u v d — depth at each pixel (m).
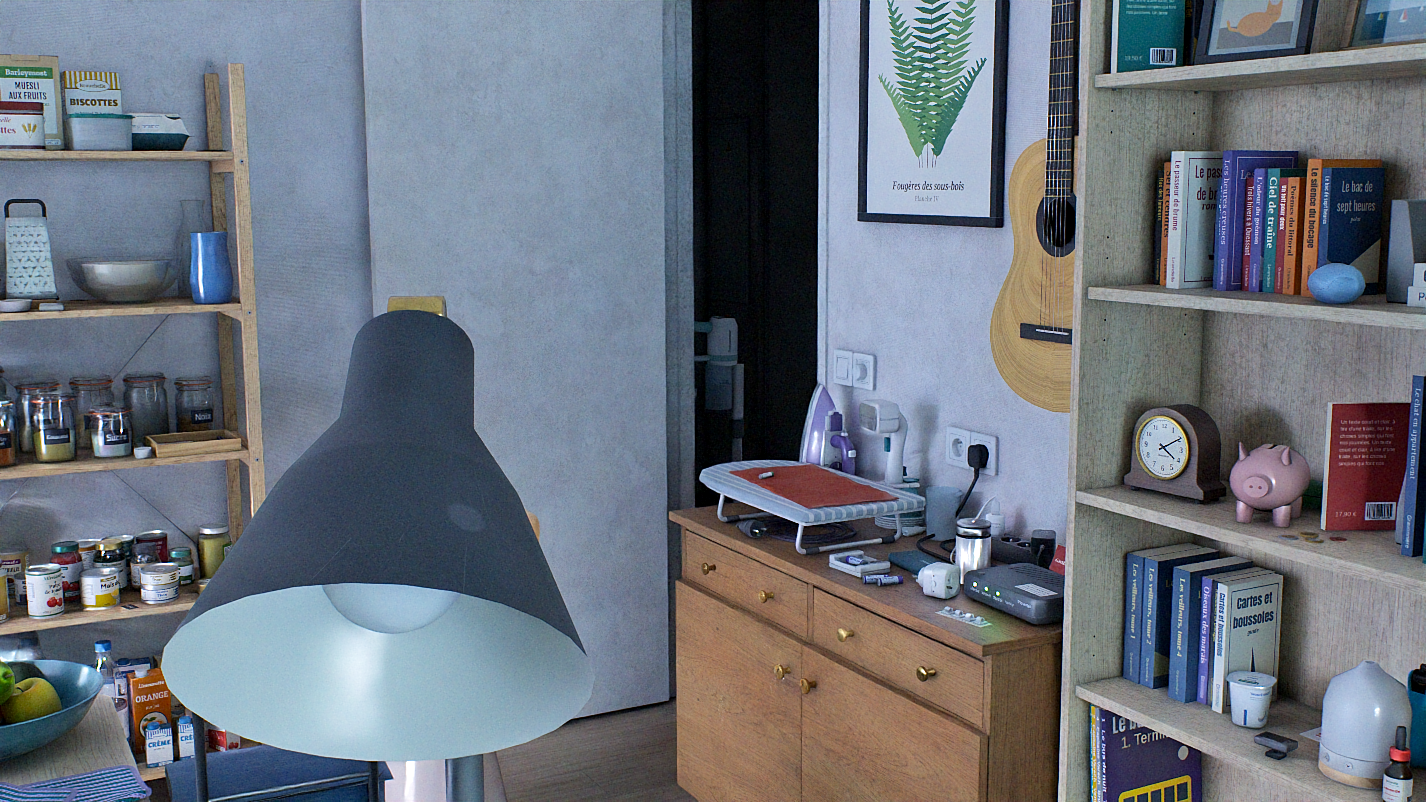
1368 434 1.989
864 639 2.625
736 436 4.517
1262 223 2.095
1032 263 2.599
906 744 2.499
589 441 4.055
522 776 3.772
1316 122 2.148
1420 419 1.839
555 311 3.957
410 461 0.540
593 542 4.100
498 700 0.606
